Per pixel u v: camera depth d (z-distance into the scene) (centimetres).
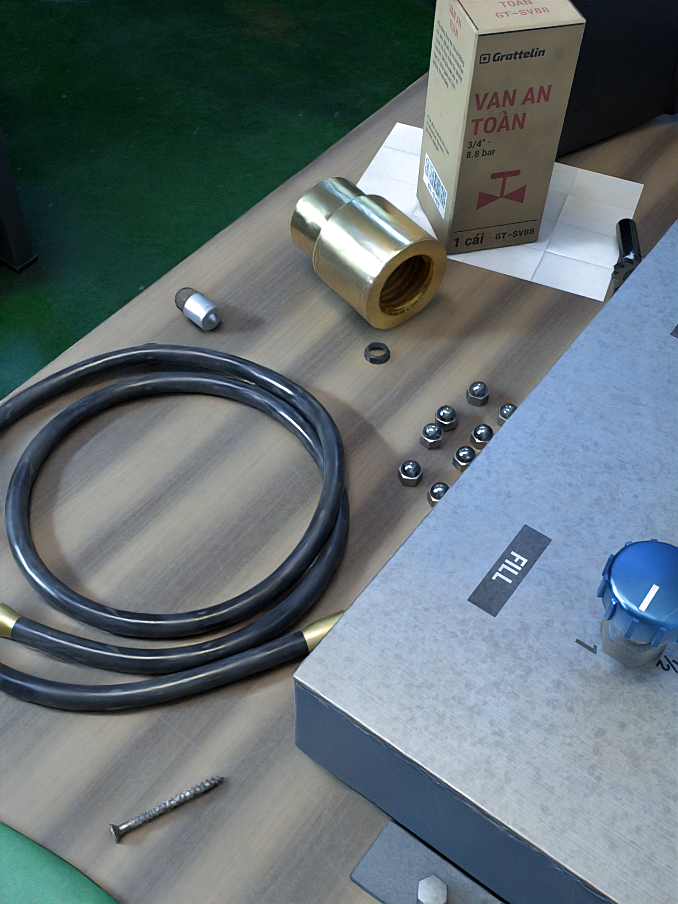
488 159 58.9
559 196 68.1
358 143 71.3
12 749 43.1
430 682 37.9
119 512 51.0
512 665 38.5
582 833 34.6
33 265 190.7
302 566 47.7
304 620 47.4
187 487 52.1
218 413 55.3
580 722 37.1
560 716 37.2
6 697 44.6
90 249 194.0
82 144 215.1
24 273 189.2
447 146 59.8
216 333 59.1
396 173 69.2
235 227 65.2
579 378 48.0
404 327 59.8
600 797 35.4
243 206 203.5
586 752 36.4
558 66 55.2
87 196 204.1
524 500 43.4
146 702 43.9
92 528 50.3
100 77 231.4
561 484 44.0
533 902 37.6
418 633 39.2
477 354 58.6
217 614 46.3
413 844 40.7
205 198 204.7
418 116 73.6
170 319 59.7
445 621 39.6
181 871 40.2
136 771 42.7
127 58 236.8
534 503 43.3
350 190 59.2
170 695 44.0
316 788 42.4
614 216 66.9
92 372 55.6
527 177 60.7
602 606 40.2
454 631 39.3
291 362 57.8
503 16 53.5
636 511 43.2
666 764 36.2
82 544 49.7
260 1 255.1
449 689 37.8
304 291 61.6
